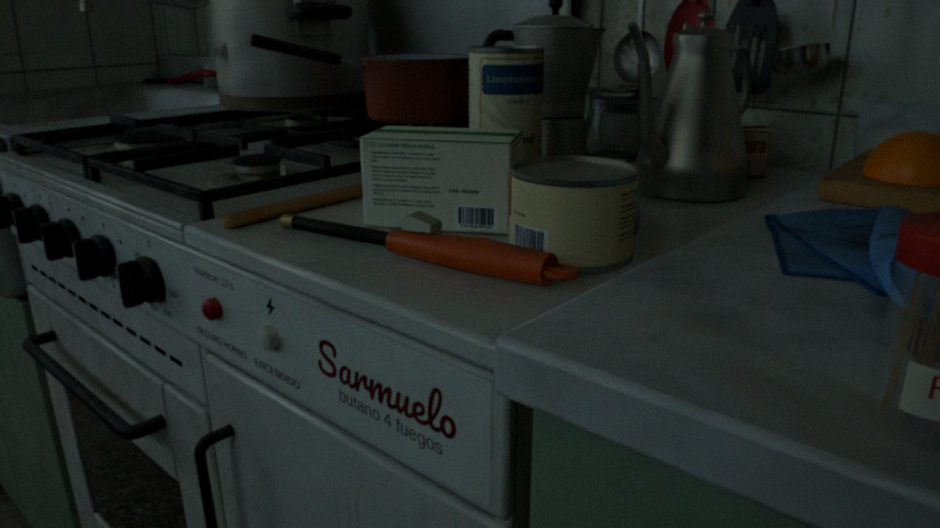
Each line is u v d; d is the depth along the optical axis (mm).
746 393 269
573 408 297
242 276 513
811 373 284
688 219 573
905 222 230
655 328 326
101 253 664
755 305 352
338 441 480
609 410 285
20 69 1475
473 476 392
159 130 870
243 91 951
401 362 410
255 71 935
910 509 214
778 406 260
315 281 451
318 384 478
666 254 428
